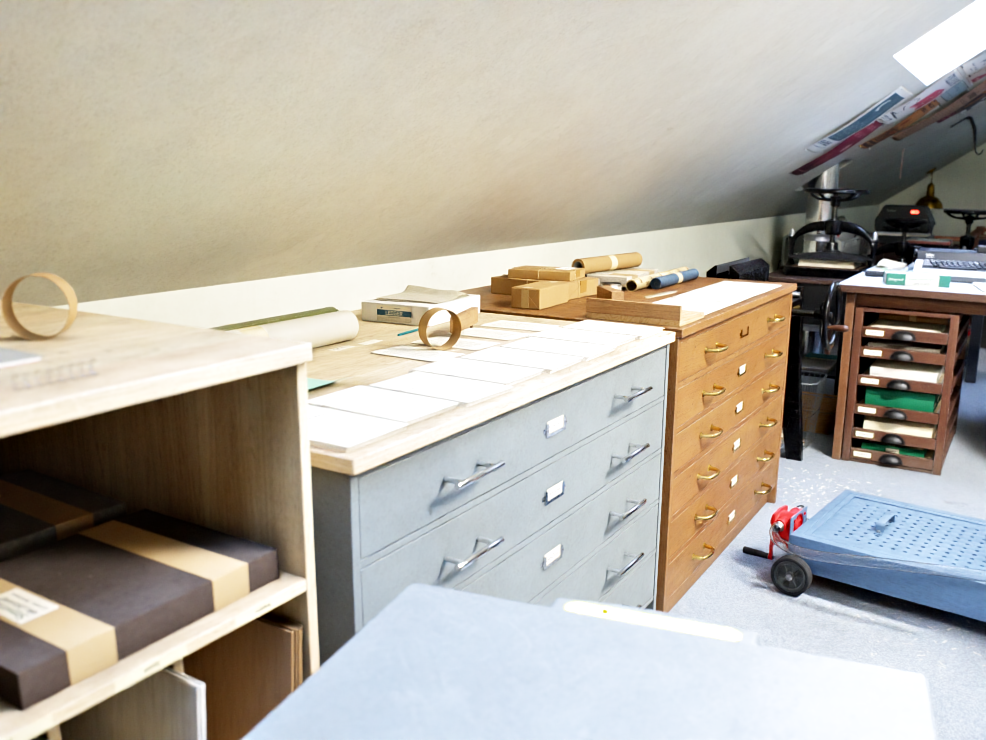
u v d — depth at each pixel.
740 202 5.070
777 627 2.534
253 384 1.202
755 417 3.098
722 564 2.954
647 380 2.168
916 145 6.760
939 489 3.674
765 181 4.811
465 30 1.589
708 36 2.237
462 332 2.205
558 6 1.679
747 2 2.145
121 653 0.998
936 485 3.722
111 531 1.254
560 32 1.791
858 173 6.592
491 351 1.933
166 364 1.014
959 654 2.378
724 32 2.267
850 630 2.514
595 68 2.068
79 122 1.268
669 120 2.781
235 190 1.733
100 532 1.250
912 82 4.212
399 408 1.453
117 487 1.418
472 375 1.699
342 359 1.887
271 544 1.241
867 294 3.901
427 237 2.675
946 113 5.658
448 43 1.603
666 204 4.040
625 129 2.641
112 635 0.984
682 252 4.928
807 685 0.887
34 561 1.152
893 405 3.926
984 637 2.466
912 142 6.454
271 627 1.237
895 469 3.931
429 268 2.913
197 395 1.269
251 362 1.066
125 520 1.296
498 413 1.544
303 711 0.840
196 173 1.589
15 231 1.457
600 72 2.107
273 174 1.751
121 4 1.084
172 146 1.461
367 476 1.275
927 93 4.624
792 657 0.941
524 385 1.663
